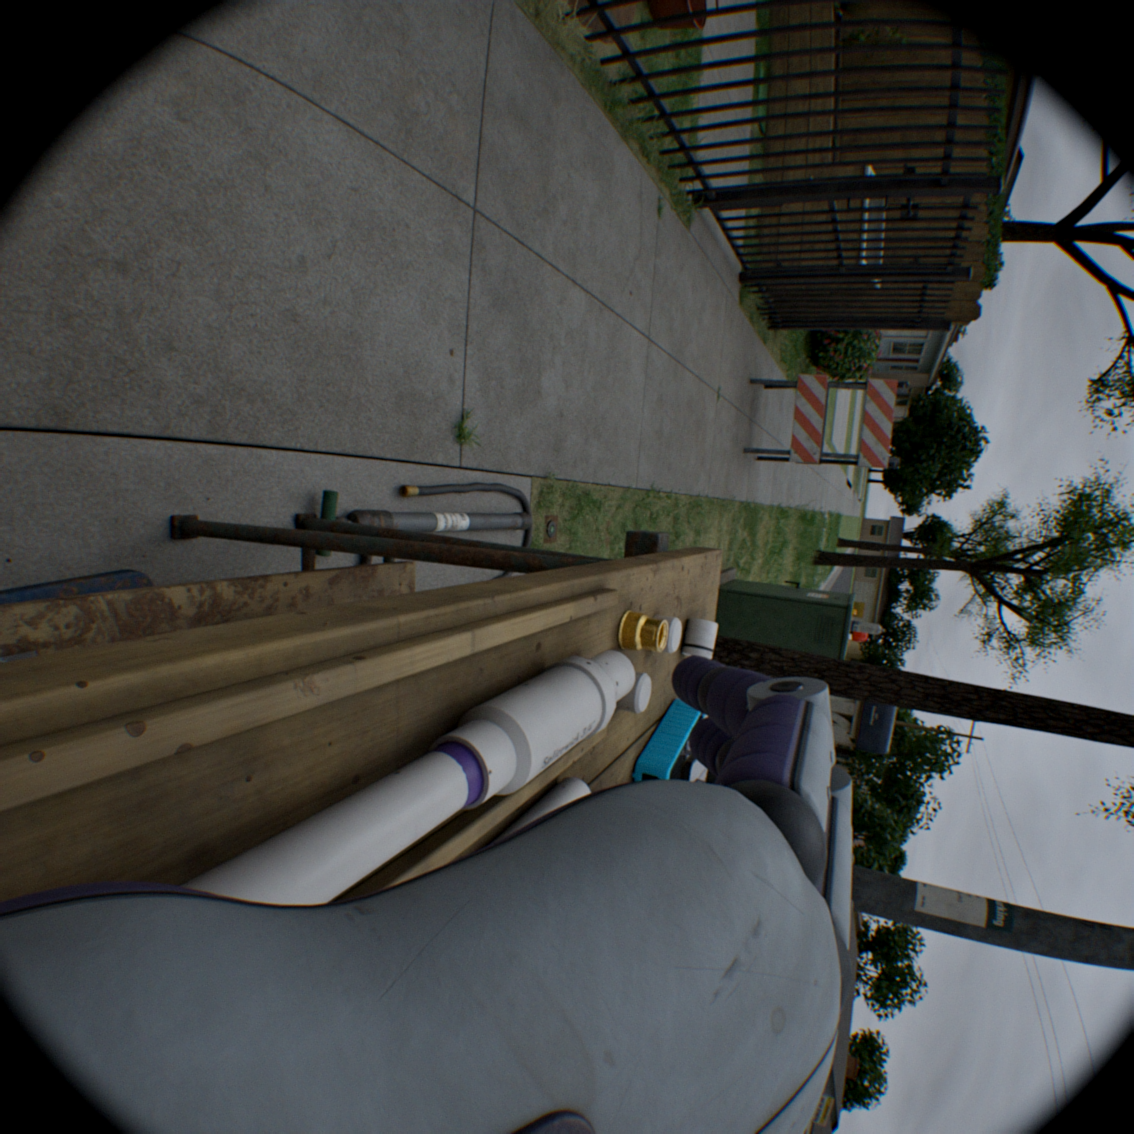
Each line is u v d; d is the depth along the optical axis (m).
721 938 0.060
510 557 0.713
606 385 2.154
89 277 0.697
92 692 0.144
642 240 2.258
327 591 0.820
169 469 0.850
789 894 0.068
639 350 2.381
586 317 1.946
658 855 0.063
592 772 0.468
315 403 1.071
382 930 0.052
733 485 4.250
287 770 0.205
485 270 1.445
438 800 0.228
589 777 0.464
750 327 4.085
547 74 1.528
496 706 0.279
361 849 0.193
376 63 1.030
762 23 3.498
